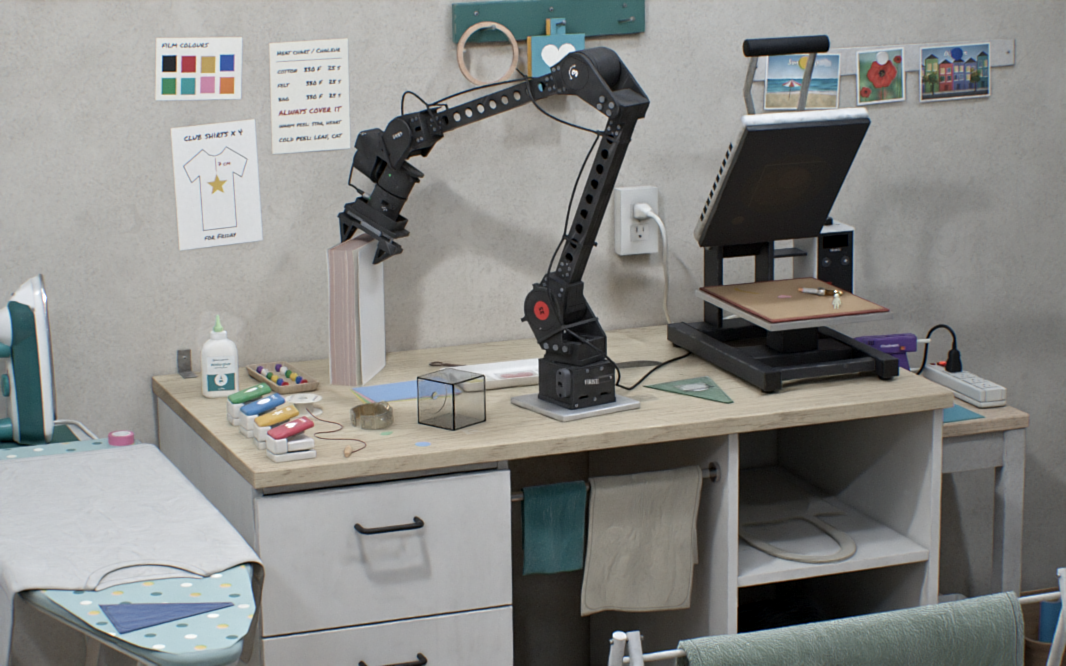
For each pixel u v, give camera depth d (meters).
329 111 4.837
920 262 5.328
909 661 3.268
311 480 4.261
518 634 5.181
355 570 4.331
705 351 4.842
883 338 5.149
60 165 4.685
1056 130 5.379
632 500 4.535
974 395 5.094
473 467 4.388
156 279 4.788
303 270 4.882
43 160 4.673
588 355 4.536
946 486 5.454
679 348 4.967
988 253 5.379
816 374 4.691
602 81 4.378
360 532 4.291
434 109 4.659
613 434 4.431
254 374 4.776
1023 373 5.465
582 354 4.523
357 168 4.758
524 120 4.974
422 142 4.644
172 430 4.721
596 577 4.542
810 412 4.552
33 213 4.685
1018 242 5.399
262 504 4.253
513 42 4.885
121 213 4.741
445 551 4.380
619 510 4.530
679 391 4.660
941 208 5.321
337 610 4.334
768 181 4.751
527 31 4.922
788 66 5.133
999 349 5.434
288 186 4.840
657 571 4.583
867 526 4.870
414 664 4.358
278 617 4.301
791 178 4.763
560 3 4.933
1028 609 5.525
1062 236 5.433
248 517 4.295
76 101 4.672
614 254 5.092
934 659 3.283
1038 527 5.554
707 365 4.842
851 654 3.241
